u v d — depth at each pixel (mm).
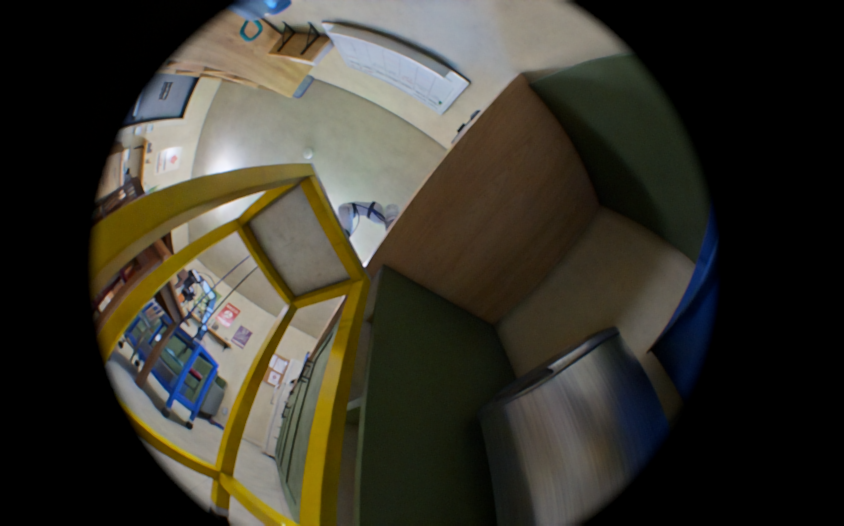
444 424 235
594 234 451
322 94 1297
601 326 318
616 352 91
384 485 108
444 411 261
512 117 326
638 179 153
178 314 548
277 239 457
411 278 591
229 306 2418
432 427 221
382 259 553
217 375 1329
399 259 554
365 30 279
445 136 1361
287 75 637
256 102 1145
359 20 210
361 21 217
